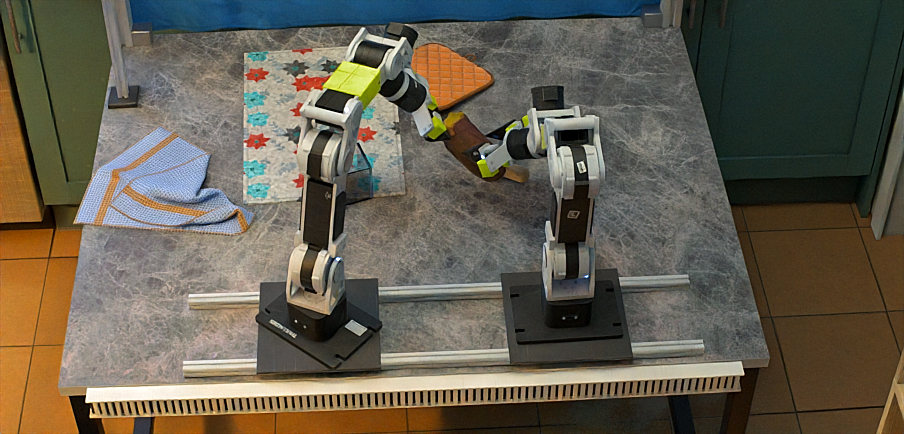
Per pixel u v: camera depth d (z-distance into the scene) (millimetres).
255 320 2584
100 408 2514
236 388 2517
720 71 3596
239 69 3123
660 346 2557
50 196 3755
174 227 2783
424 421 3478
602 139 2964
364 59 2473
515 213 2814
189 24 3209
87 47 3456
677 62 3140
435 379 2532
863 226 3937
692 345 2553
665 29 3223
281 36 3204
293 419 3481
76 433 3445
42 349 3629
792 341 3649
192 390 2513
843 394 3527
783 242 3894
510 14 3244
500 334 2600
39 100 3543
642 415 3487
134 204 2823
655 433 3450
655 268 2712
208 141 2961
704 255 2736
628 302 2653
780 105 3688
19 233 3919
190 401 2507
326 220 2441
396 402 2536
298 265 2466
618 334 2552
